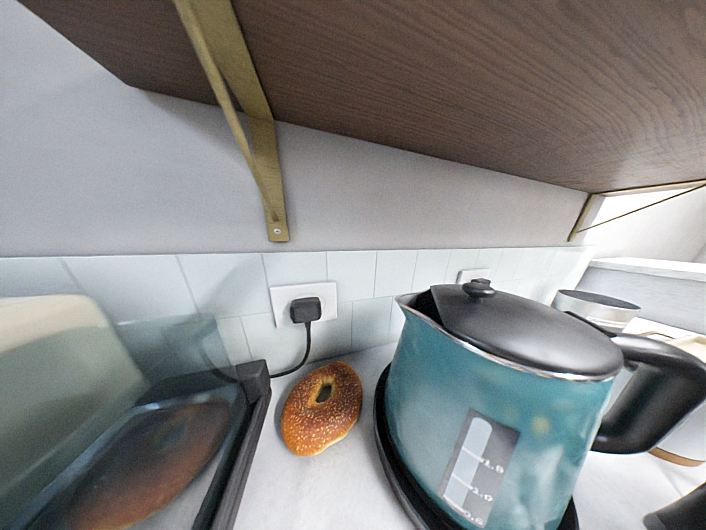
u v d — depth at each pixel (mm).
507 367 79
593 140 165
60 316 100
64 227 129
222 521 98
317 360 256
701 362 93
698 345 312
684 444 144
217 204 156
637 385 114
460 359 92
